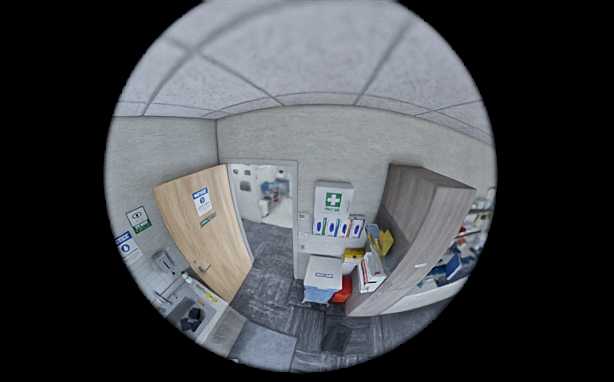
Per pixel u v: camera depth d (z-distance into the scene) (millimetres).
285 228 3098
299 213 1234
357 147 952
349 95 653
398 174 746
